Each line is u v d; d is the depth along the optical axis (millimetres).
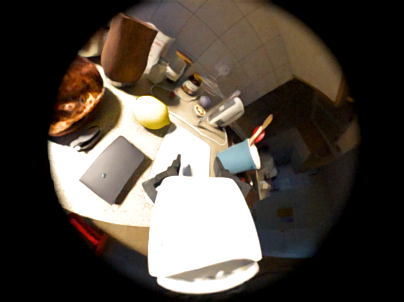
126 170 118
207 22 166
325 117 284
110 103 132
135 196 123
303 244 667
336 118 190
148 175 159
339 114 161
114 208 86
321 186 1090
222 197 78
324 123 313
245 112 566
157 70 215
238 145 300
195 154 259
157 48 179
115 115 139
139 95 200
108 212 75
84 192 57
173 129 234
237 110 339
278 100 438
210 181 101
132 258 291
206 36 219
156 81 249
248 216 60
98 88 79
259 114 564
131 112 171
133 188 126
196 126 340
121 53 82
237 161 278
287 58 222
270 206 1964
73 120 51
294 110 468
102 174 84
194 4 100
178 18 145
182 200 69
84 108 63
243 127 699
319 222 718
